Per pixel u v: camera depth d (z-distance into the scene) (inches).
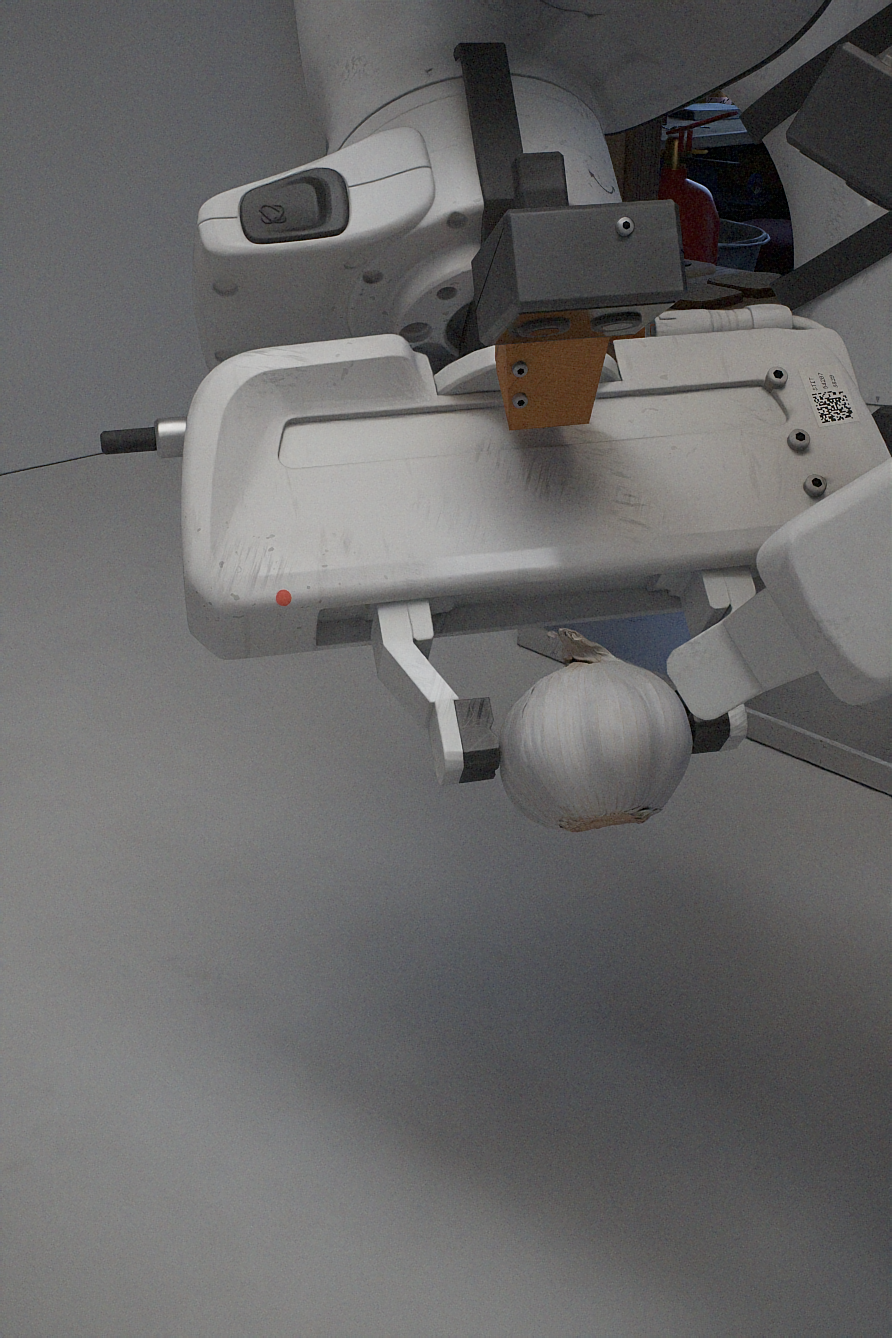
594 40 18.54
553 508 16.99
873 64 13.24
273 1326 18.32
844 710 31.98
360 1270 19.11
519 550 16.73
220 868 27.53
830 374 18.10
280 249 17.36
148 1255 19.31
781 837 28.64
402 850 28.13
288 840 28.42
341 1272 19.08
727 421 17.83
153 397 51.28
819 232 31.70
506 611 17.74
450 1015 23.73
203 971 24.72
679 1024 23.57
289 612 16.45
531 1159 20.90
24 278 47.00
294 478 16.81
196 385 52.27
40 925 25.87
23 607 38.54
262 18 49.86
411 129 17.83
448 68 18.09
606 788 15.77
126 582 40.14
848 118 13.41
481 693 34.19
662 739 15.82
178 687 34.36
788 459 17.58
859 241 30.97
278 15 50.22
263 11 49.81
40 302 47.58
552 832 28.75
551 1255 19.35
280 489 16.73
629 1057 22.86
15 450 48.48
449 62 18.14
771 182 226.70
